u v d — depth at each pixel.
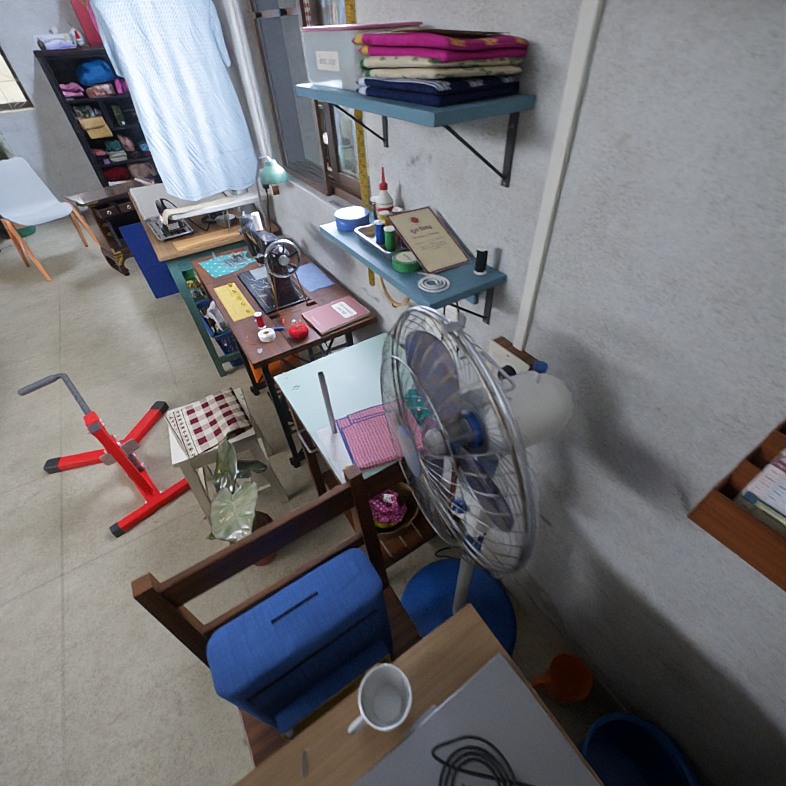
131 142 4.295
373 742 0.589
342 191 1.452
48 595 1.494
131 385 2.364
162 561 1.571
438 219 0.903
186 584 0.664
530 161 0.666
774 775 0.749
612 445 0.762
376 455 0.997
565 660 1.214
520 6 0.579
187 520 1.698
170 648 1.349
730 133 0.440
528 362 0.834
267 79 1.570
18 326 2.905
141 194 2.475
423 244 0.854
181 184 1.760
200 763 1.134
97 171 3.982
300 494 1.768
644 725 0.973
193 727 1.193
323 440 1.057
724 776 0.867
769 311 0.474
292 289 1.474
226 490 1.264
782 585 0.467
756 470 0.479
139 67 1.483
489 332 0.943
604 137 0.553
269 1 1.445
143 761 1.142
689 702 0.867
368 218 1.026
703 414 0.590
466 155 0.782
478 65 0.555
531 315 0.801
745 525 0.476
